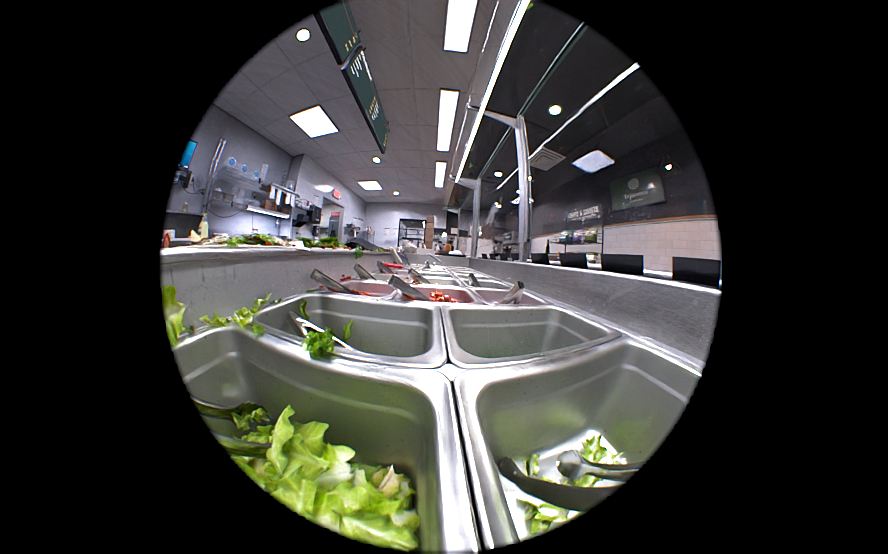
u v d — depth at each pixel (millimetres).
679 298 57
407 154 2486
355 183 3657
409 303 257
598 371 103
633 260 178
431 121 1651
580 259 331
